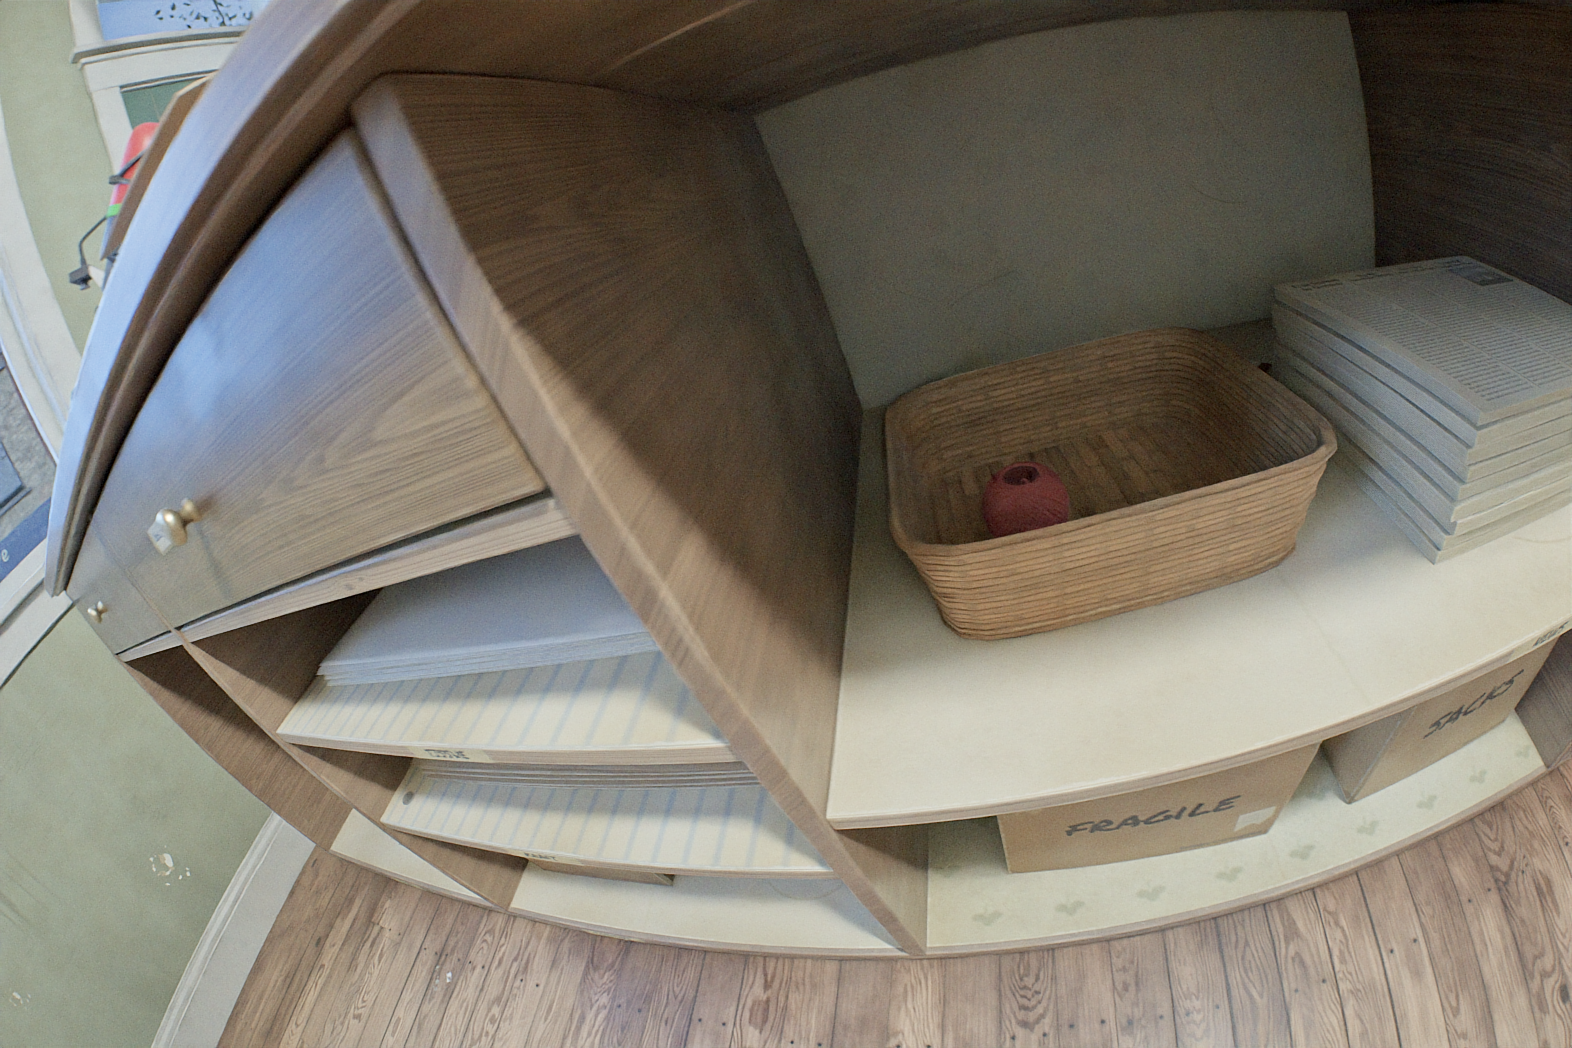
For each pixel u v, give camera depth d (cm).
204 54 85.3
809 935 56.9
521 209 17.9
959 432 55.5
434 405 18.6
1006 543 32.7
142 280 13.1
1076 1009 46.3
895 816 31.6
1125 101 50.1
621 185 25.4
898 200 62.2
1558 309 19.3
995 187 59.4
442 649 43.7
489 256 16.1
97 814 56.5
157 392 20.4
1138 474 46.3
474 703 39.6
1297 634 28.5
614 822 47.9
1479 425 19.8
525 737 34.6
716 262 36.1
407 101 12.7
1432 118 29.7
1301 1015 32.5
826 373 61.4
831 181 62.0
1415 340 26.0
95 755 60.9
